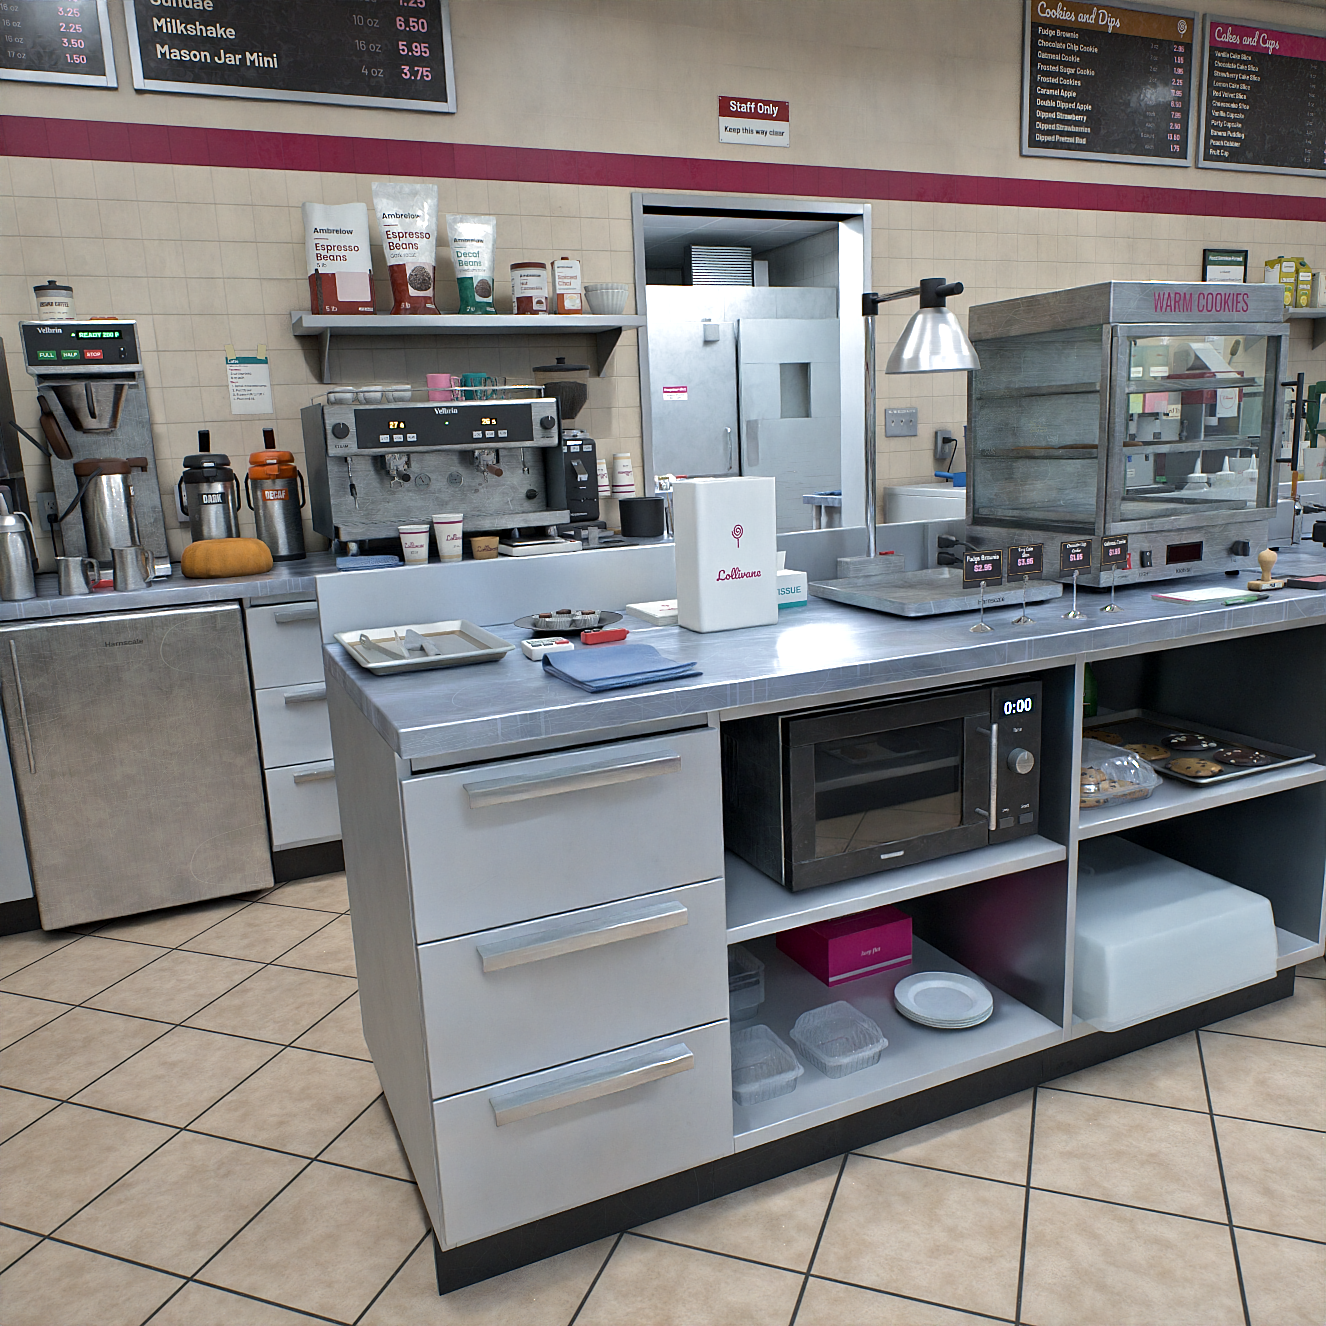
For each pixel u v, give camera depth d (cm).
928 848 187.8
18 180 322.8
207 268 346.8
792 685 159.8
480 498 358.1
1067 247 482.1
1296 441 219.7
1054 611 198.9
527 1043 154.9
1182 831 257.5
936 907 232.9
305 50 346.5
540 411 344.5
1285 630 227.3
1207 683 246.2
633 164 396.7
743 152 413.3
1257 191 522.0
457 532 322.1
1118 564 195.2
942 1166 188.9
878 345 451.4
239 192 346.8
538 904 151.9
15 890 288.9
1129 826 201.0
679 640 187.4
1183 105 493.5
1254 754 227.3
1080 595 215.0
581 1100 156.1
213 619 292.7
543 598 213.7
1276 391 221.5
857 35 424.2
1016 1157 190.4
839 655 169.5
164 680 290.3
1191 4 487.3
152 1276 171.8
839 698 169.2
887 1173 187.8
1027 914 207.1
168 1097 219.3
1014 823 194.9
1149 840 266.9
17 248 325.5
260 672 304.8
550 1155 159.5
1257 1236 169.8
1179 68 489.0
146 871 296.6
